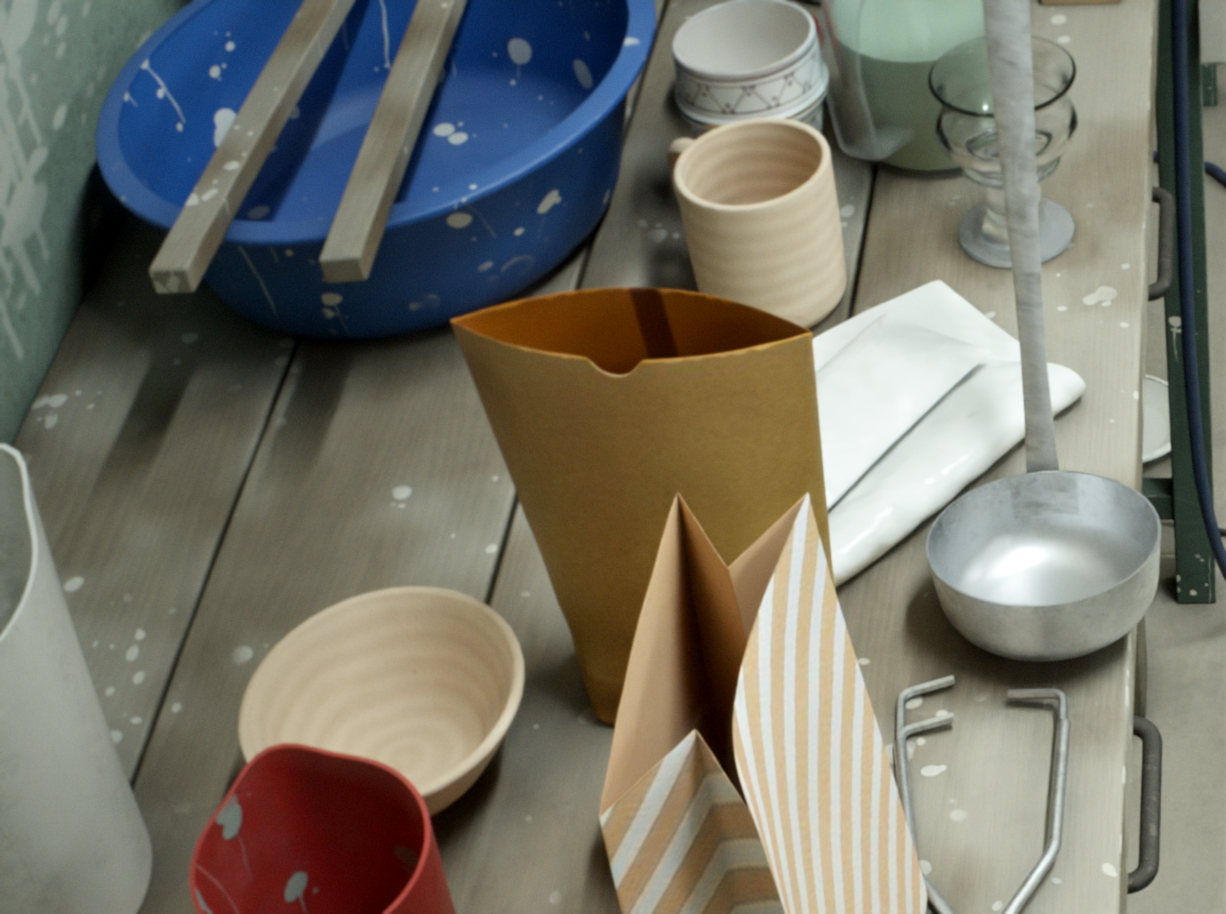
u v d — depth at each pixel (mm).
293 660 1063
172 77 1321
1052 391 1201
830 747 879
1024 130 1104
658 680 836
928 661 1114
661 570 826
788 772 832
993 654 1115
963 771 1071
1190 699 2163
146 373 1284
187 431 1250
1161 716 2151
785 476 993
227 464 1230
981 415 1186
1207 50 1769
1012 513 1144
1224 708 2154
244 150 1200
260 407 1258
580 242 1311
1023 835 1046
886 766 948
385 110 1214
